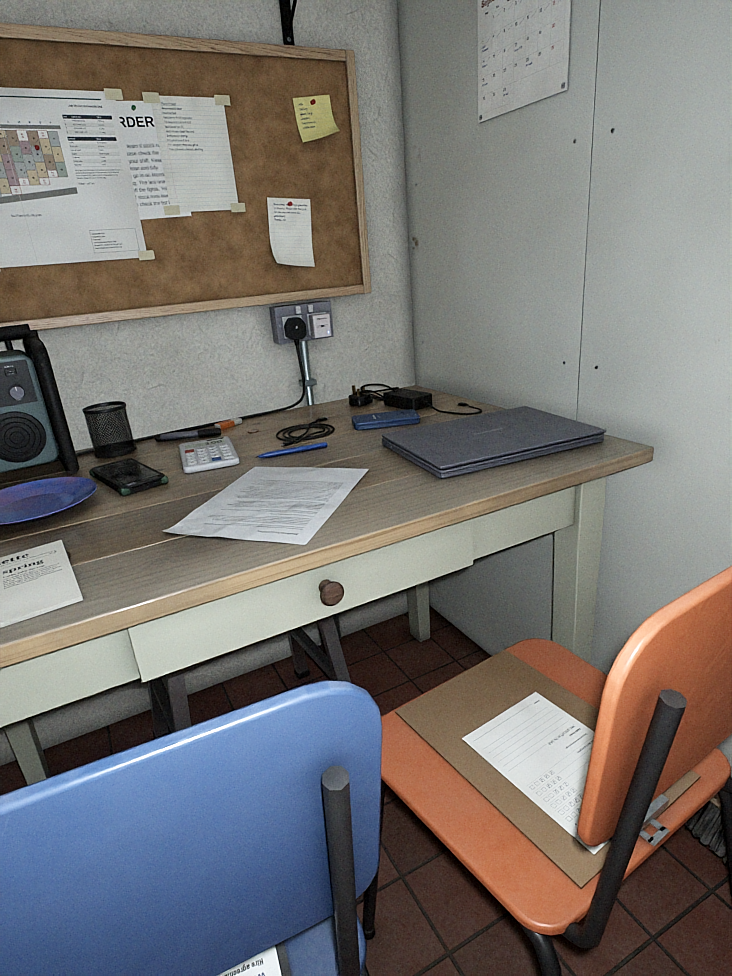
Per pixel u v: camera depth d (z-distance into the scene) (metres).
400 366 1.620
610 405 1.073
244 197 1.290
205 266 1.295
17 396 1.005
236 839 0.372
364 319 1.527
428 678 1.599
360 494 0.883
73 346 1.235
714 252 0.844
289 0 1.226
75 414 1.275
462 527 0.882
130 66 1.126
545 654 0.955
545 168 1.074
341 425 1.265
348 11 1.290
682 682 0.450
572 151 1.014
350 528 0.773
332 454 1.078
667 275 0.915
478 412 1.265
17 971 0.338
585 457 0.954
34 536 0.834
